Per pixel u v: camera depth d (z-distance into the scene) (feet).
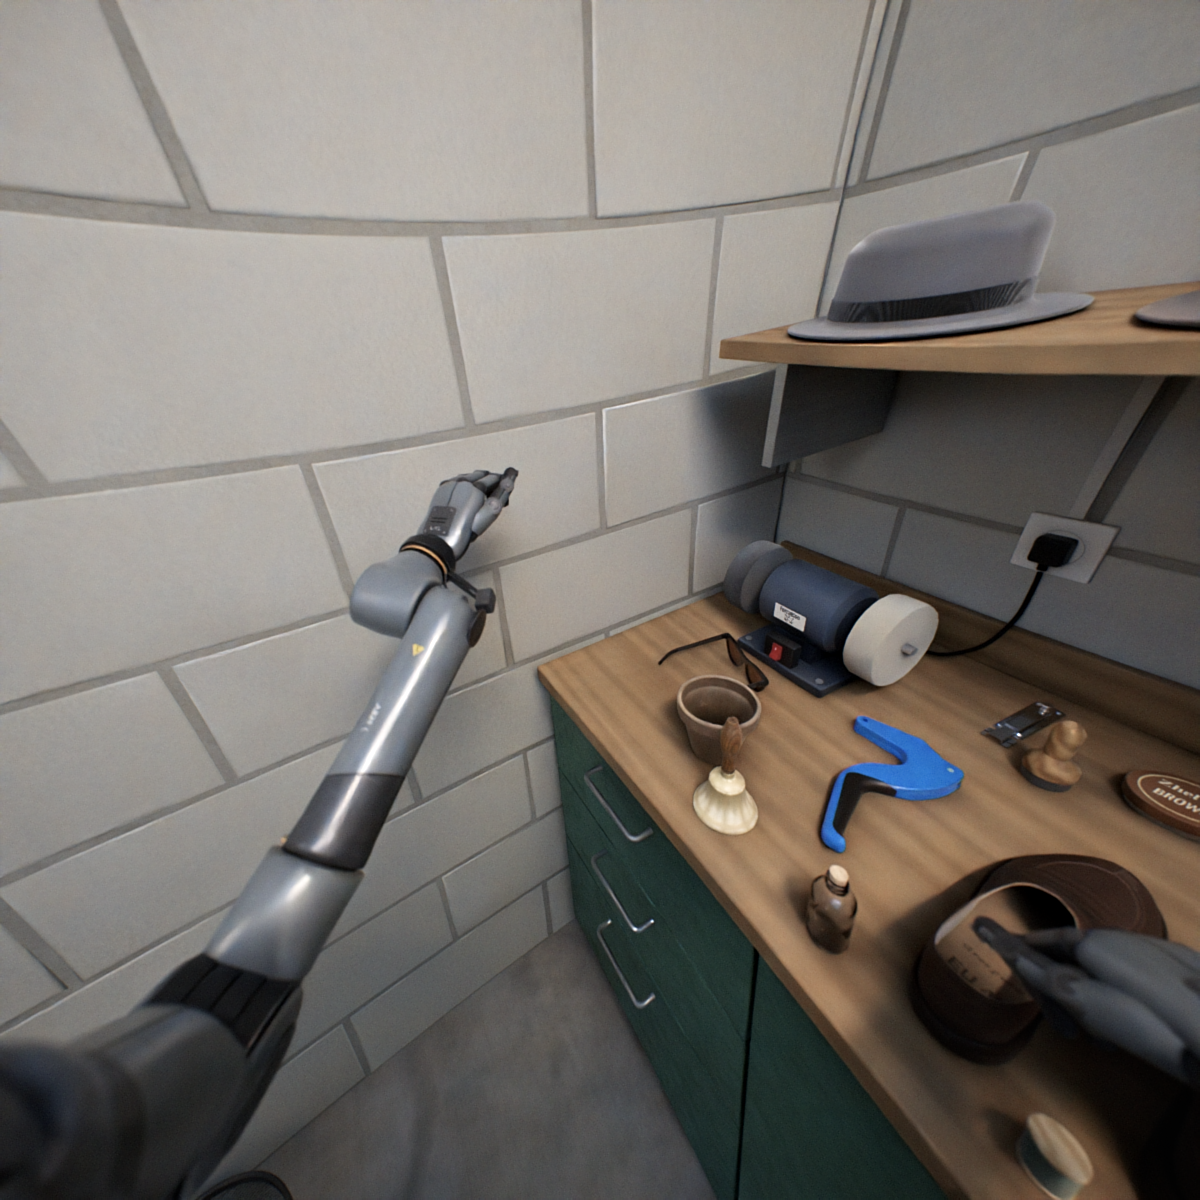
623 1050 4.259
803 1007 1.927
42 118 1.740
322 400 2.260
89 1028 2.980
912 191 2.897
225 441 2.168
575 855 4.123
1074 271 2.516
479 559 2.919
